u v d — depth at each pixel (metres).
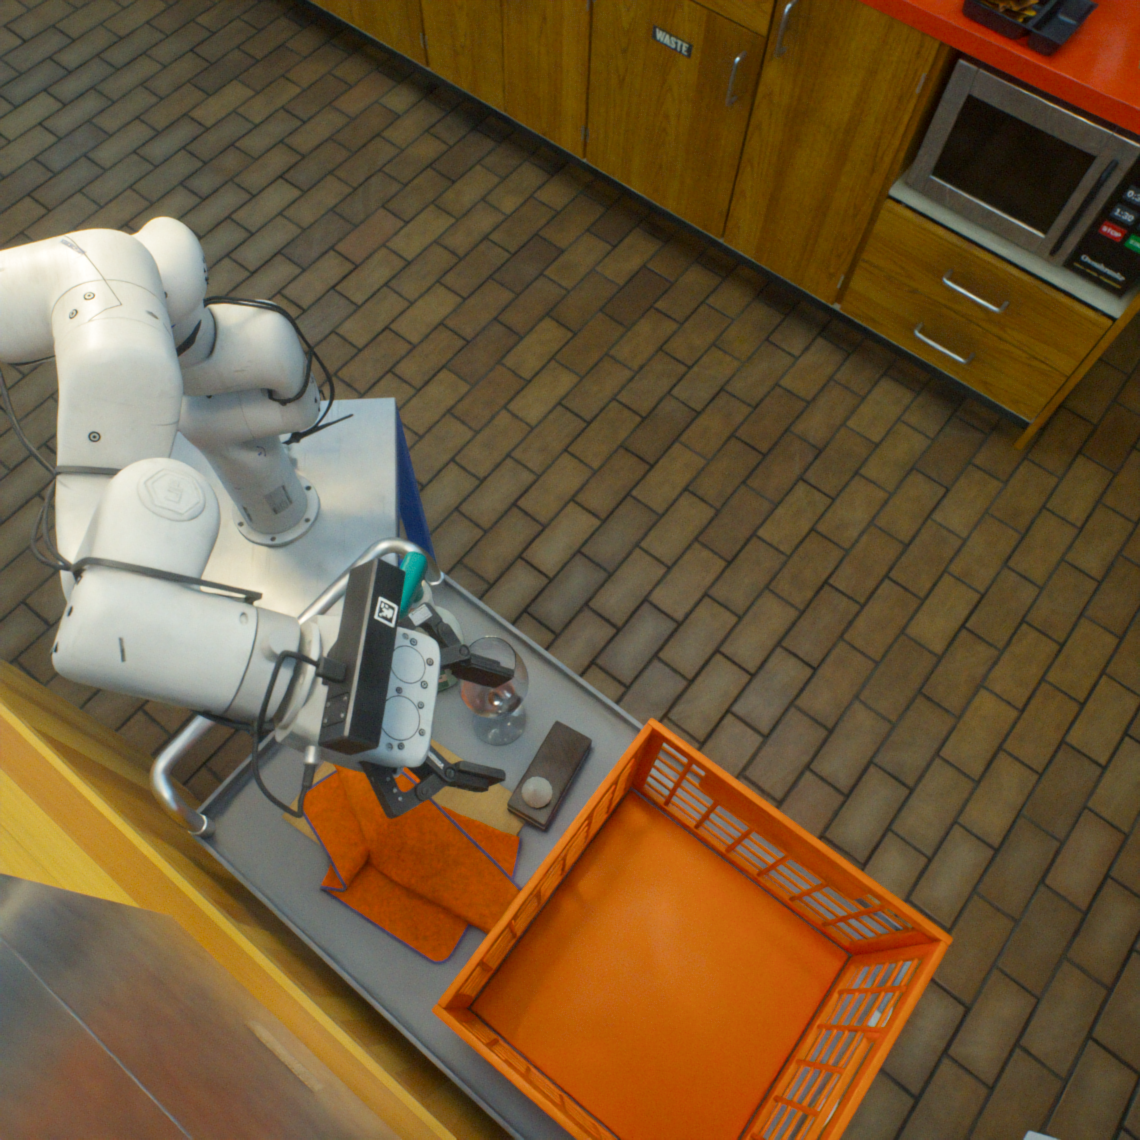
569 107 2.507
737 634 2.171
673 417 2.421
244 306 1.031
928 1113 1.771
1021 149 2.070
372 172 2.765
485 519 2.291
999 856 1.969
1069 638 2.175
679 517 2.298
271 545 1.373
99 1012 0.569
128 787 1.270
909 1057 1.810
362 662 0.581
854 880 0.873
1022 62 1.679
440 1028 1.059
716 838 1.149
